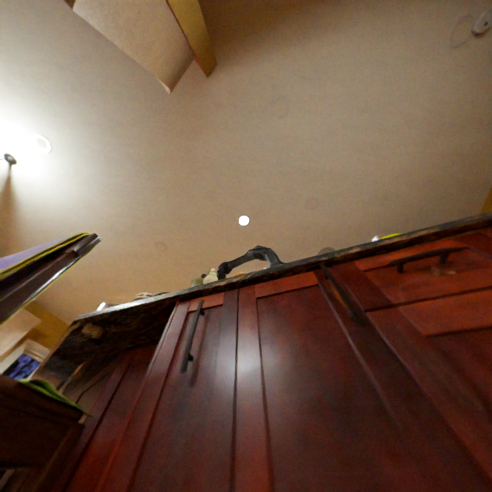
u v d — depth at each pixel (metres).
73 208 2.297
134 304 0.634
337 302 0.404
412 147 1.891
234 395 0.318
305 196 2.189
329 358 0.323
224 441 0.270
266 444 0.253
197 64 1.555
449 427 0.217
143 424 0.326
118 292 3.161
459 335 0.290
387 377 0.271
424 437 0.215
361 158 1.953
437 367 0.262
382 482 0.203
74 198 2.224
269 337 0.395
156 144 1.893
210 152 1.931
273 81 1.612
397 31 1.441
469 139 1.847
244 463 0.245
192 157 1.960
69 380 0.981
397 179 2.071
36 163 2.005
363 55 1.517
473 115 1.737
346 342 0.336
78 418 0.448
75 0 0.571
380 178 2.066
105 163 2.000
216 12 1.394
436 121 1.766
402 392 0.252
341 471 0.218
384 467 0.211
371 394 0.266
